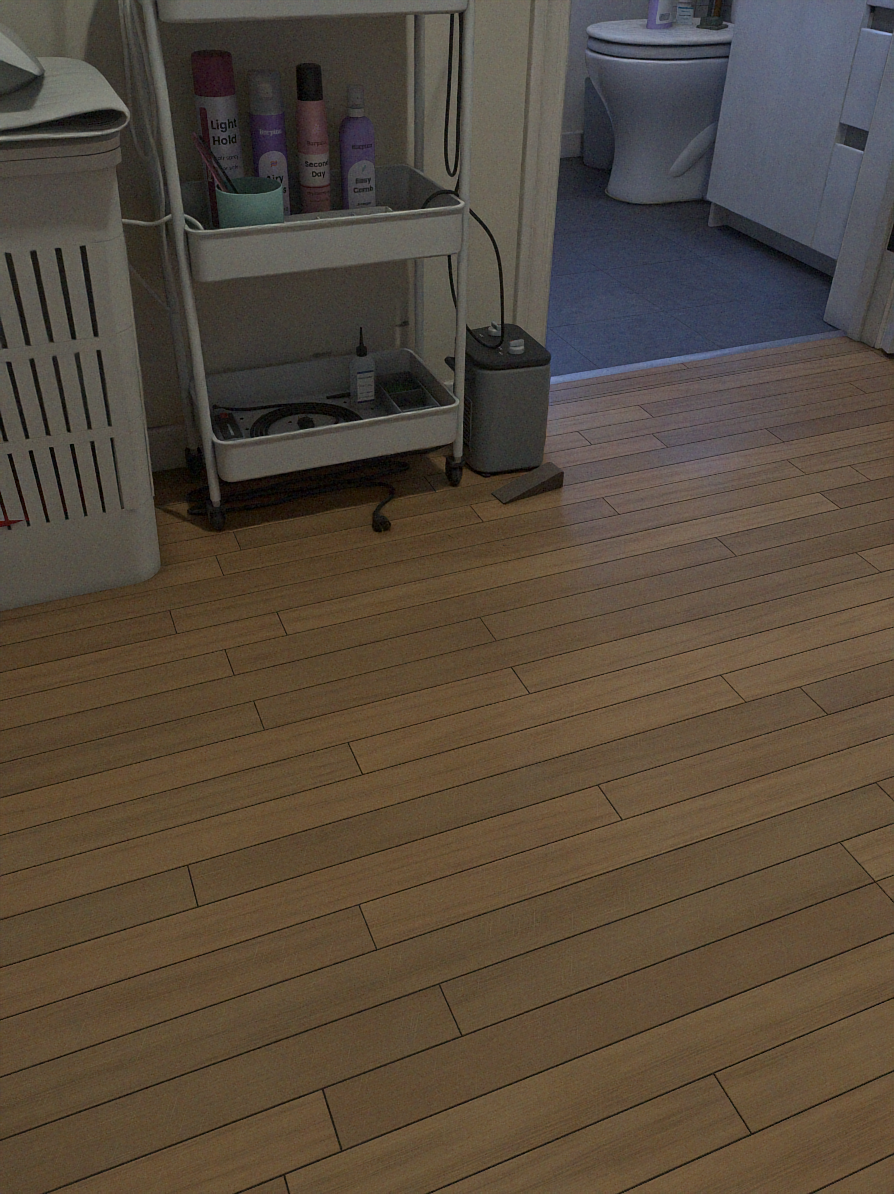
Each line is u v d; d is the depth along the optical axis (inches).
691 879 42.95
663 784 47.27
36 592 57.18
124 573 58.61
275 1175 33.20
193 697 51.55
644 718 50.82
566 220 118.07
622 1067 36.31
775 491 69.01
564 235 113.53
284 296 66.76
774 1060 36.61
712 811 45.99
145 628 55.98
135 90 57.05
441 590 59.26
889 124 82.54
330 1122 34.59
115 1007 37.86
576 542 63.58
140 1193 32.71
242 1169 33.34
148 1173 33.20
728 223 117.21
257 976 38.97
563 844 44.34
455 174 60.00
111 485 55.03
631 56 112.22
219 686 52.25
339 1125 34.52
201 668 53.35
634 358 86.58
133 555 58.16
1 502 54.13
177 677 52.75
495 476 70.05
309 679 52.80
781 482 70.00
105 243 47.81
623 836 44.75
